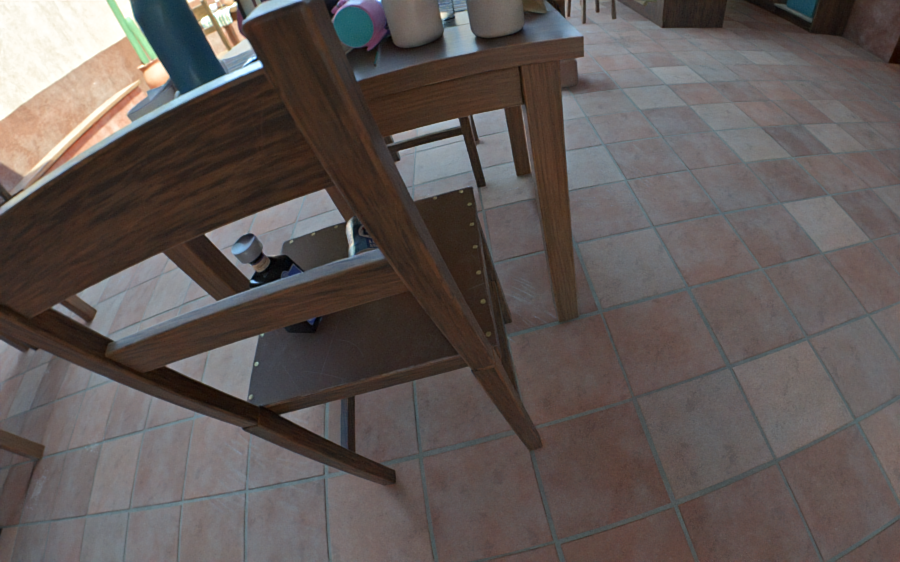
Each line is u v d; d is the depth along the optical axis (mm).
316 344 513
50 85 1457
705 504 802
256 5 485
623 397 954
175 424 836
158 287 1159
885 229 1335
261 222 1361
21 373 855
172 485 731
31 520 542
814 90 2080
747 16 3108
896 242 1294
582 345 1036
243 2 468
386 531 747
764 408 932
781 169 1526
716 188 1427
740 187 1436
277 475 793
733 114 1796
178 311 1088
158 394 284
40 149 1460
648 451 875
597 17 2836
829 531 750
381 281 292
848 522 758
